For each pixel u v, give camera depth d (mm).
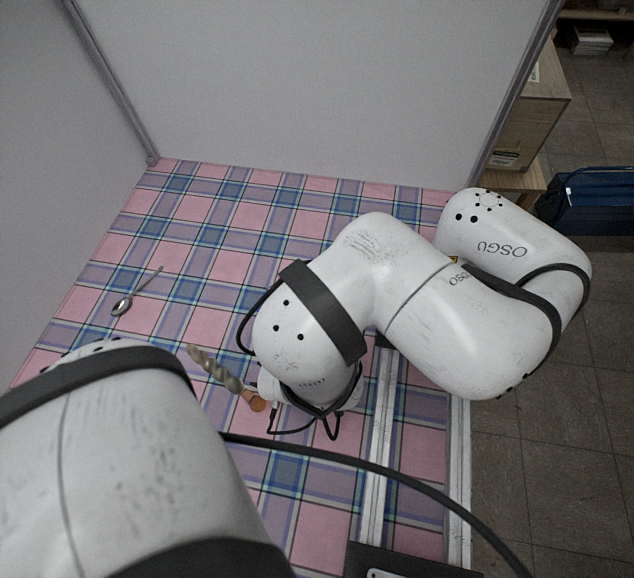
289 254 746
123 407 110
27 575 73
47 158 627
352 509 515
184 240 774
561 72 1094
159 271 733
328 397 343
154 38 643
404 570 450
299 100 693
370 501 494
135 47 665
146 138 844
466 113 650
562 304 260
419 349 238
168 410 115
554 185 1550
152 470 93
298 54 617
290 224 787
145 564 78
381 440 537
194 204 826
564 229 1576
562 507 1103
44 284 660
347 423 575
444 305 228
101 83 715
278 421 580
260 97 705
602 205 1436
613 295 1461
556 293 268
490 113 641
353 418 578
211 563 85
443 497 172
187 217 807
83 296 711
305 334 239
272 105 715
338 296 243
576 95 2134
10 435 109
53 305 686
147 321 679
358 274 246
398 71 609
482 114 645
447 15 525
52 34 601
